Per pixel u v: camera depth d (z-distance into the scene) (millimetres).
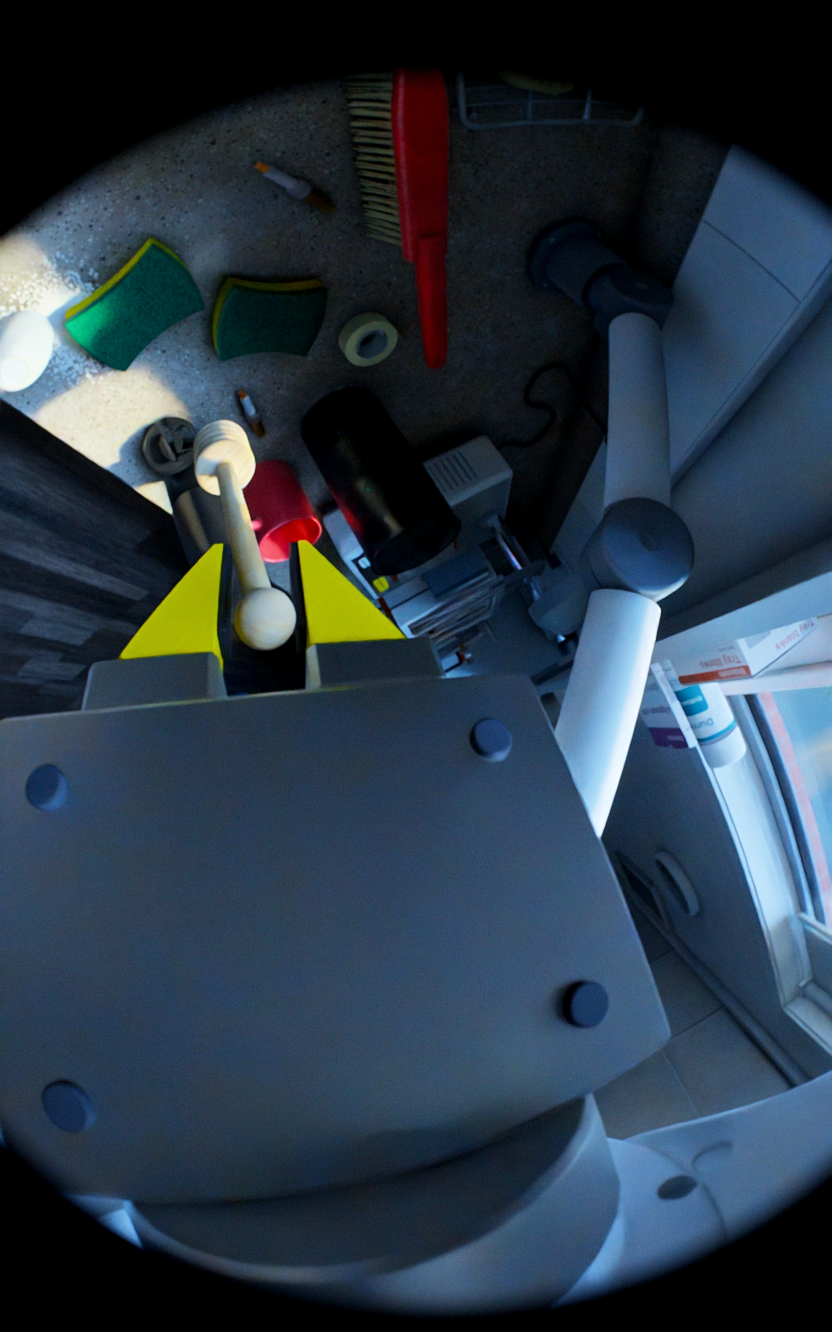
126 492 1223
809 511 334
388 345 339
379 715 59
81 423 245
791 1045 777
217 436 115
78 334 159
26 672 1666
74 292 141
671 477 493
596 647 256
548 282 323
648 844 1706
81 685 2166
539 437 675
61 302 140
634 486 255
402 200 165
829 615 364
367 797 52
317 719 56
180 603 76
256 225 172
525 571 626
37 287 117
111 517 1276
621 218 247
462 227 237
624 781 1651
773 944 807
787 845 806
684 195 179
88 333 164
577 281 283
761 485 384
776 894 818
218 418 342
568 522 876
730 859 931
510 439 650
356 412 380
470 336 387
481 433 598
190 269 181
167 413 299
